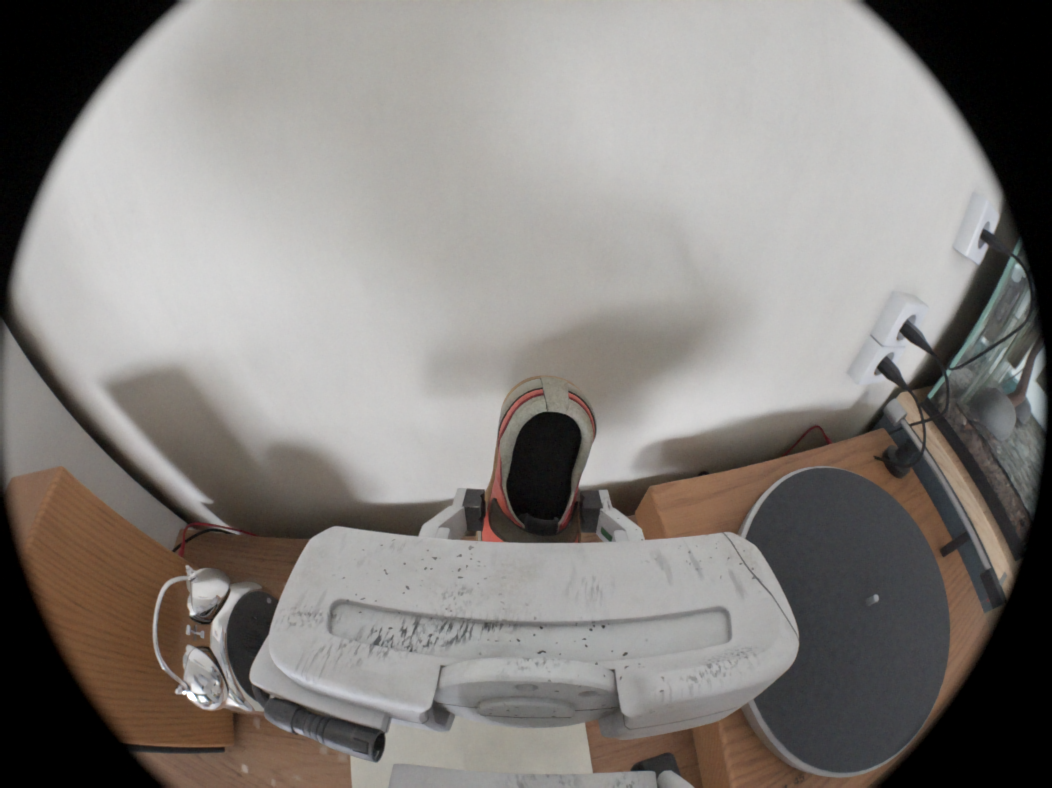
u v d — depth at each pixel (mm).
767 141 138
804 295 223
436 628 98
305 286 182
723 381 289
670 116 133
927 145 103
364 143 132
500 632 98
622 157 151
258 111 103
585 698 77
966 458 219
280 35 77
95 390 190
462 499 171
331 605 99
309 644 82
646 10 90
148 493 303
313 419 265
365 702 72
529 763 182
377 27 89
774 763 111
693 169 155
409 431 289
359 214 158
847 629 154
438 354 235
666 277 208
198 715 130
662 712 67
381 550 126
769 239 187
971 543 179
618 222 179
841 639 150
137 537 154
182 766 105
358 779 158
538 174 157
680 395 295
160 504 323
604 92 125
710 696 63
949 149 95
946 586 151
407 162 143
